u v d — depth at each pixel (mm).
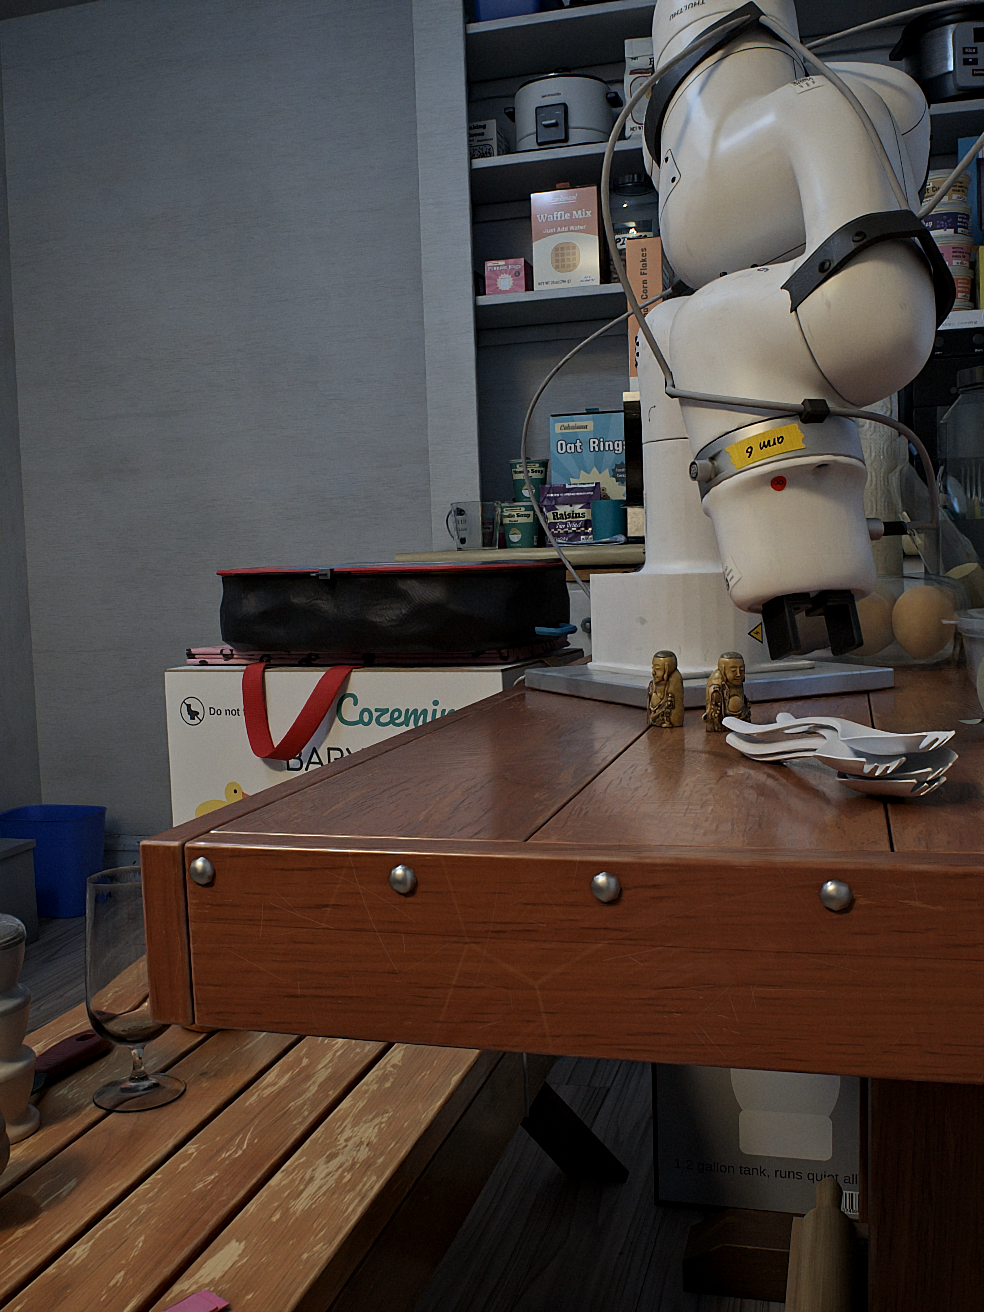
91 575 3459
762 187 582
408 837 476
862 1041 415
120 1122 954
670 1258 1581
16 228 3436
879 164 551
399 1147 900
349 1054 1077
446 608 1433
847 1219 1203
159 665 3423
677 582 896
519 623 1474
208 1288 726
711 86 616
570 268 2732
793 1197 1656
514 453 3098
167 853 482
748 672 901
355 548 3235
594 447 2775
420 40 2741
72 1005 2600
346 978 465
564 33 2752
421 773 619
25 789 3494
